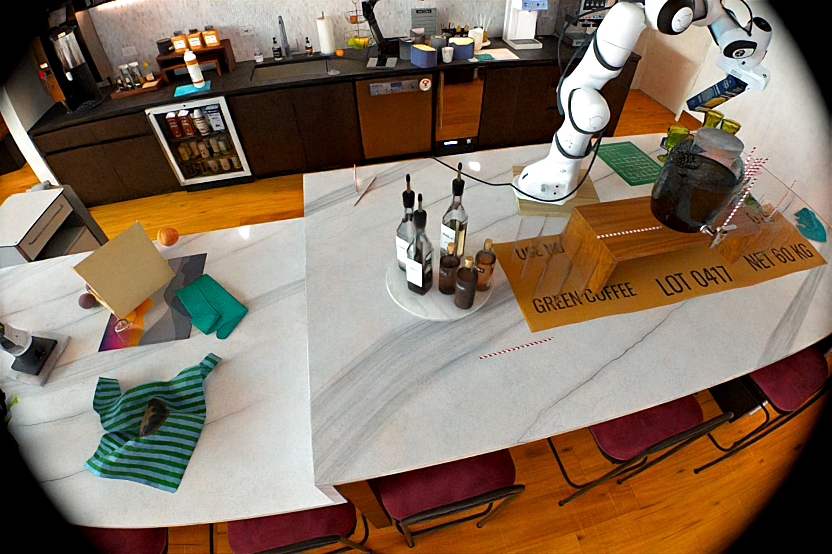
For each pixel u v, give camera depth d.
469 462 1.029
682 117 3.945
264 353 1.173
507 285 1.068
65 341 1.180
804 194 2.767
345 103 2.937
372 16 2.598
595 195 1.323
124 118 2.622
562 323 0.973
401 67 2.841
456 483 0.996
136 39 2.771
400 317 1.000
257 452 0.962
